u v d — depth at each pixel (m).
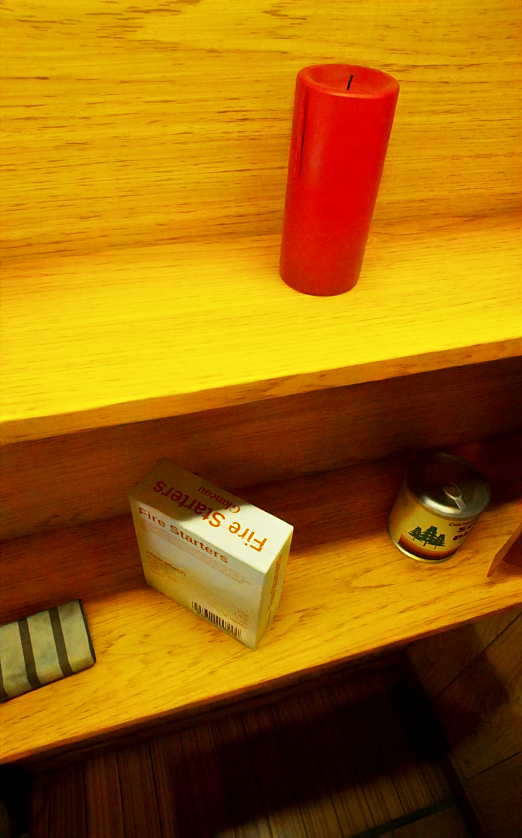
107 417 0.314
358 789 1.374
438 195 0.460
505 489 0.722
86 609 0.581
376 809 1.347
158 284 0.386
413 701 1.519
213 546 0.455
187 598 0.565
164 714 0.530
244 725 1.459
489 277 0.418
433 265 0.424
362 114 0.299
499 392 0.707
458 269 0.423
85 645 0.532
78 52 0.315
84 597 0.590
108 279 0.386
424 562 0.640
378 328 0.367
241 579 0.467
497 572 0.639
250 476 0.682
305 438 0.657
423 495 0.588
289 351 0.345
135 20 0.312
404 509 0.614
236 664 0.553
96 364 0.326
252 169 0.398
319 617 0.590
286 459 0.678
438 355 0.361
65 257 0.401
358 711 1.499
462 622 0.604
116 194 0.382
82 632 0.542
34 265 0.392
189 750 1.411
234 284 0.391
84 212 0.385
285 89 0.364
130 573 0.611
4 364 0.322
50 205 0.374
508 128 0.433
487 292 0.404
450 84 0.393
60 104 0.332
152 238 0.414
